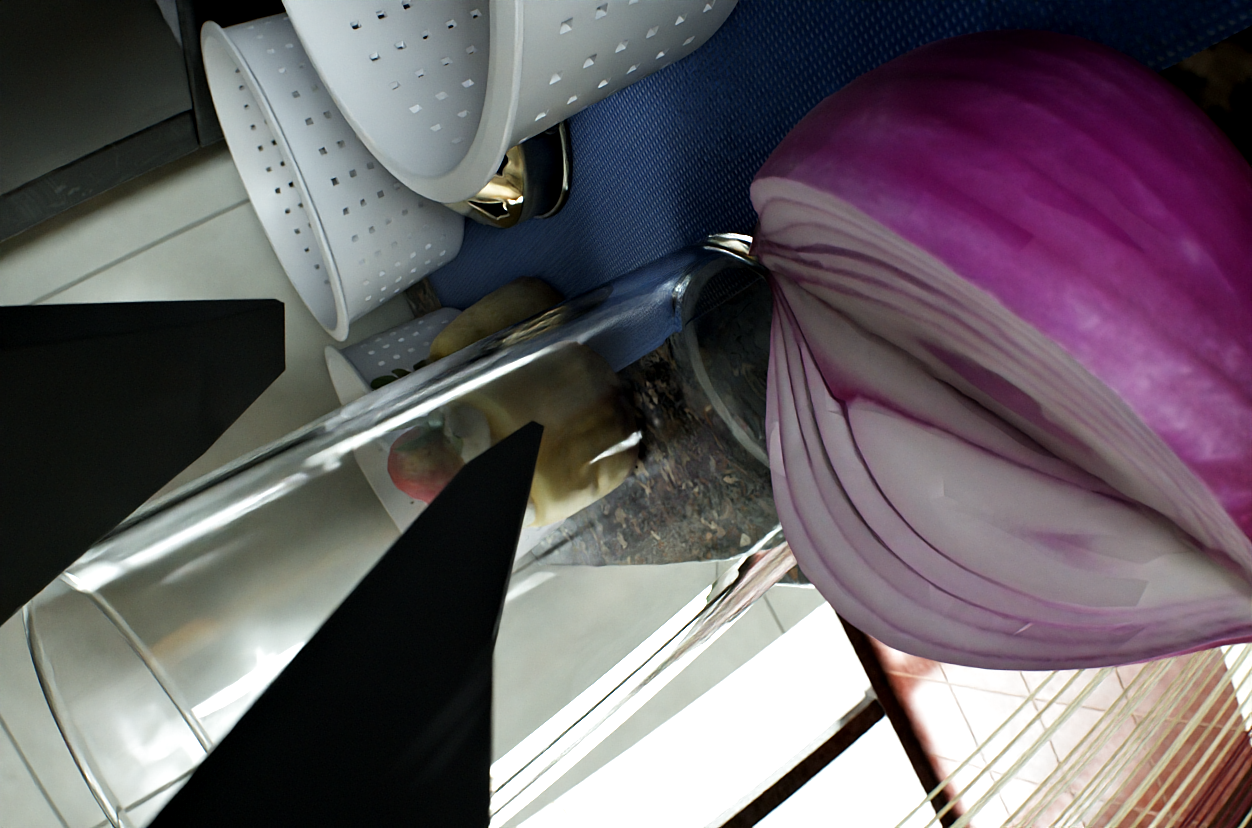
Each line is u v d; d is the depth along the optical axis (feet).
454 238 1.058
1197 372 0.206
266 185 1.214
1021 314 0.215
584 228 0.807
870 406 0.354
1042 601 0.289
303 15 0.620
